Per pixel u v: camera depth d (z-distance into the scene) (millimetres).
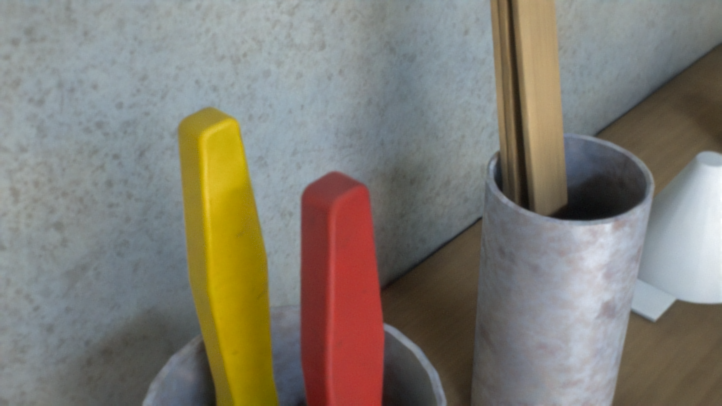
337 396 252
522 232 367
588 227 355
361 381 259
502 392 423
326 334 238
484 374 431
